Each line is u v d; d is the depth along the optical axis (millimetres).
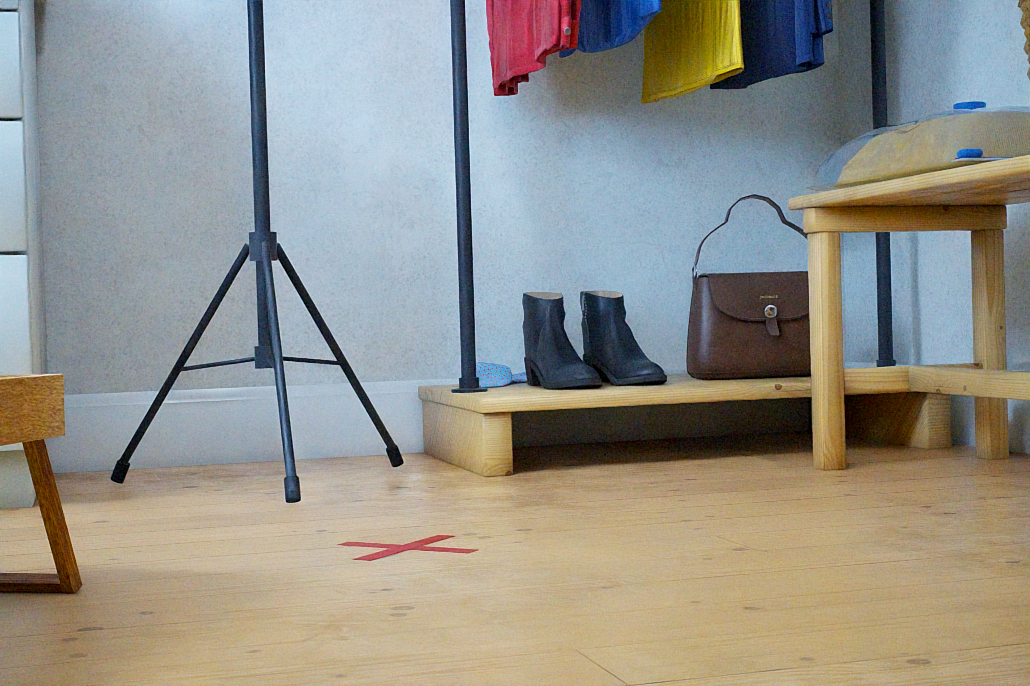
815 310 2315
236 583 1472
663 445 2805
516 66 2628
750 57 2694
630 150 2942
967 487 2050
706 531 1721
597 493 2105
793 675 1043
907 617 1223
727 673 1055
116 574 1546
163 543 1752
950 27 2672
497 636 1197
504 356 2873
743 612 1262
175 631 1253
